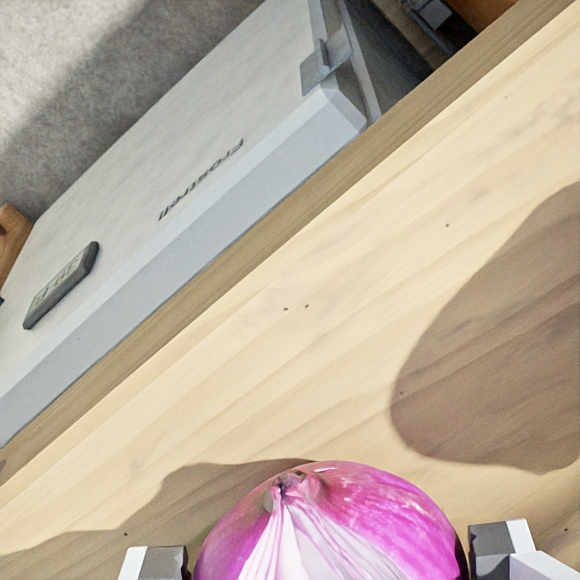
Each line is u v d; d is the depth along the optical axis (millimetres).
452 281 236
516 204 226
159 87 1105
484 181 223
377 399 253
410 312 240
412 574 211
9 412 705
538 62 209
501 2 882
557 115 215
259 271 237
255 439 258
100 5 1055
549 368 249
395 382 250
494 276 235
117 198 844
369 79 734
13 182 1158
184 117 877
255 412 254
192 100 910
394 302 238
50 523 273
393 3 944
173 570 228
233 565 218
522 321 242
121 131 1129
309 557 225
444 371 249
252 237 256
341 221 228
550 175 222
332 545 219
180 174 720
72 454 260
